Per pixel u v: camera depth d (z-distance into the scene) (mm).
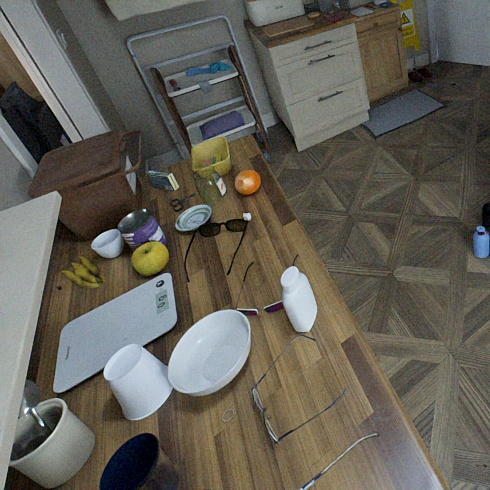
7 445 383
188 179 1304
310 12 2843
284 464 642
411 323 1706
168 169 1361
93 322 869
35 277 542
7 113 1965
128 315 877
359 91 2924
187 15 2596
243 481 628
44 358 827
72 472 648
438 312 1737
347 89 2851
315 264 971
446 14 3714
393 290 1848
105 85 2462
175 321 856
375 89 3341
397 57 3372
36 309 512
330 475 625
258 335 830
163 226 1128
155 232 1032
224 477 634
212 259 1012
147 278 979
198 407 723
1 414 397
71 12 2248
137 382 696
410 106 3269
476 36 3690
